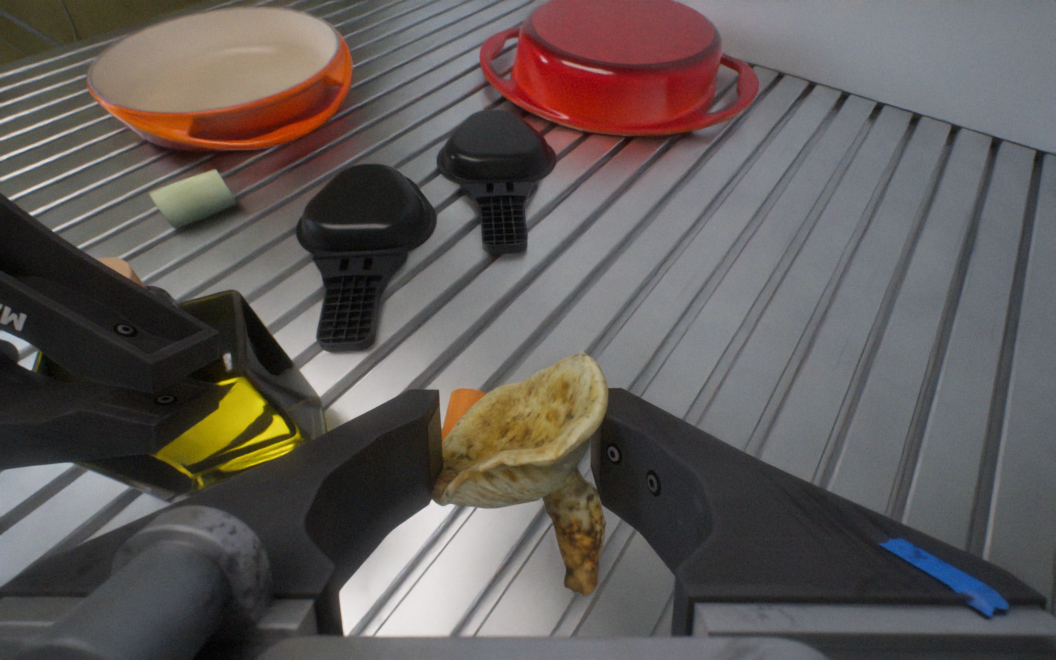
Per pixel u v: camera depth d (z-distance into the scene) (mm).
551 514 131
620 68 446
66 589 56
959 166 459
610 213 411
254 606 50
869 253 384
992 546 249
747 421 292
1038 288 362
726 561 59
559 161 458
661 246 386
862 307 349
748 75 523
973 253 386
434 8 689
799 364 328
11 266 126
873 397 303
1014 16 431
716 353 322
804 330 336
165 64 542
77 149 466
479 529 252
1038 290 361
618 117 472
